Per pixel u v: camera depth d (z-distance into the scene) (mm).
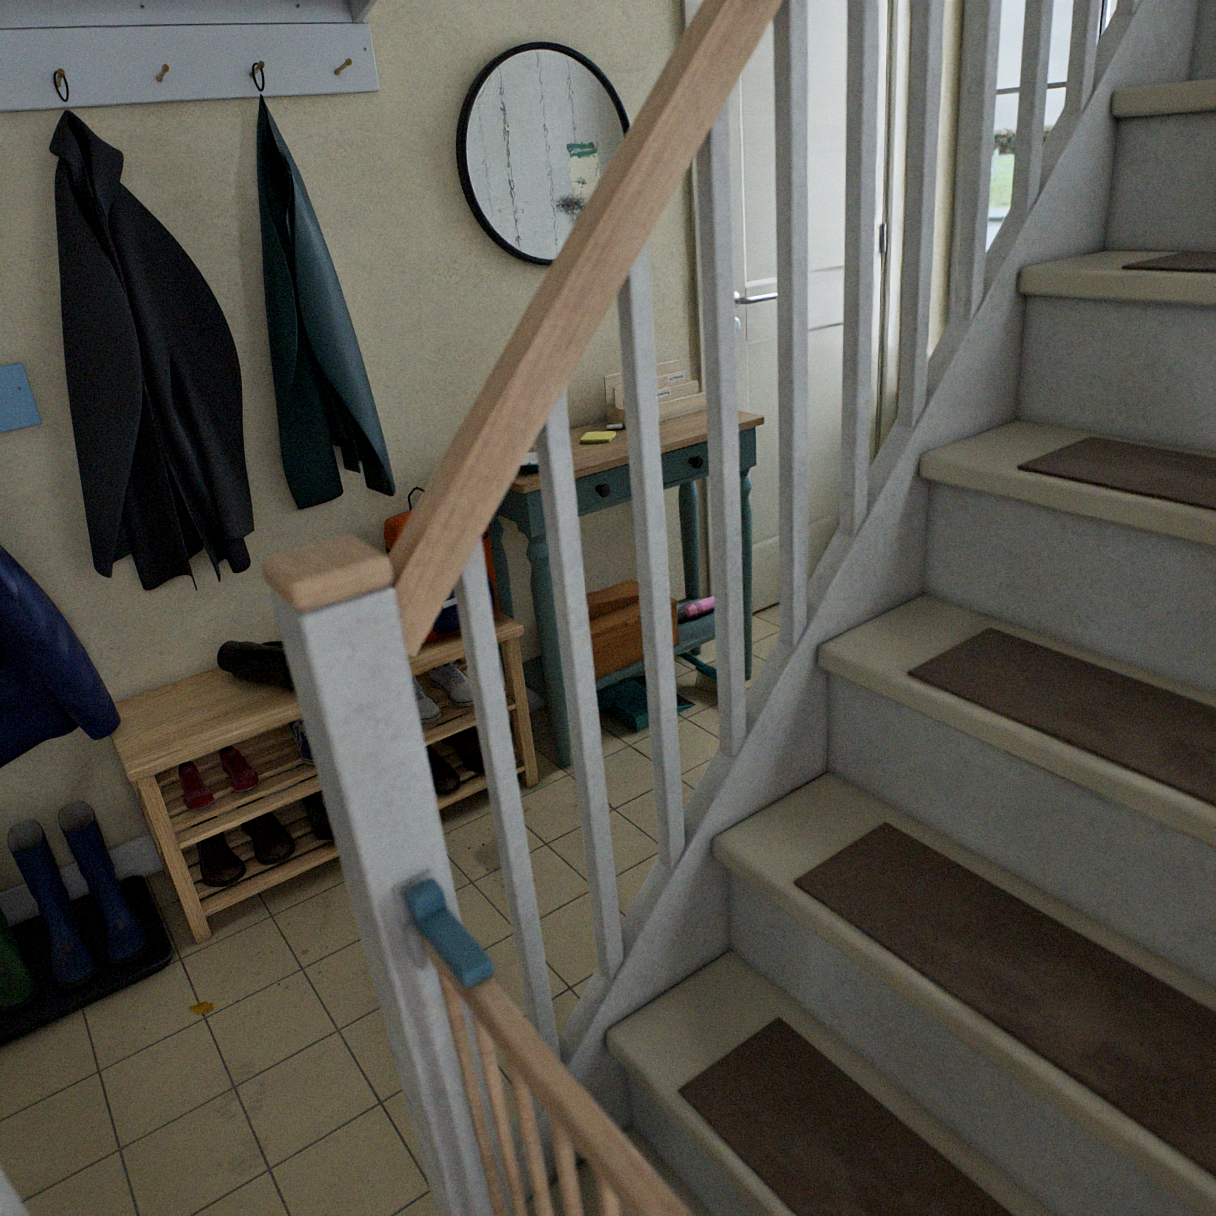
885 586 1269
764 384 2945
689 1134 1083
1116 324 1174
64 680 1802
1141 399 1178
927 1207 954
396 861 873
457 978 803
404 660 813
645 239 865
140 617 2043
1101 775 928
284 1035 1759
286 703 1986
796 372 1056
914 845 1152
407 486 2324
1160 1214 825
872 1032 1100
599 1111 685
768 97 2618
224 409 1987
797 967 1188
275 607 805
